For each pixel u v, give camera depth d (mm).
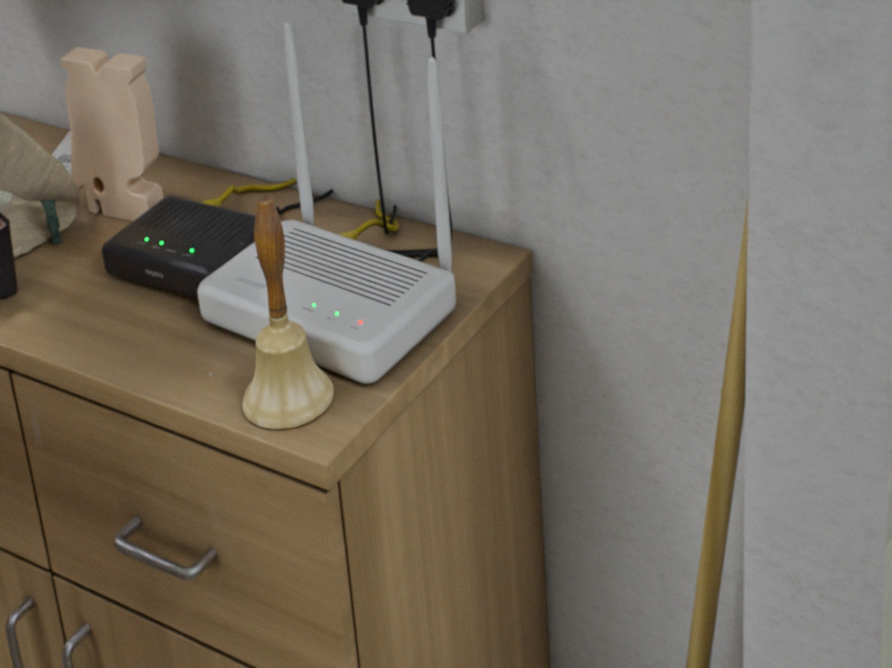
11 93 1873
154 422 1346
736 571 1497
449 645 1477
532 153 1449
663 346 1445
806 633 1244
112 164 1595
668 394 1463
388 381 1322
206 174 1690
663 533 1533
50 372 1408
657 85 1342
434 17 1386
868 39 1025
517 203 1482
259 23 1590
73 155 1617
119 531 1401
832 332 1124
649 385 1473
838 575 1204
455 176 1515
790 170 1094
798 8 1045
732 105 1307
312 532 1278
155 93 1724
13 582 1591
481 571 1510
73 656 1578
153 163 1603
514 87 1432
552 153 1435
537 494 1593
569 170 1431
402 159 1547
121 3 1700
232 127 1672
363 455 1287
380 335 1312
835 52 1042
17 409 1469
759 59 1076
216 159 1707
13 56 1844
